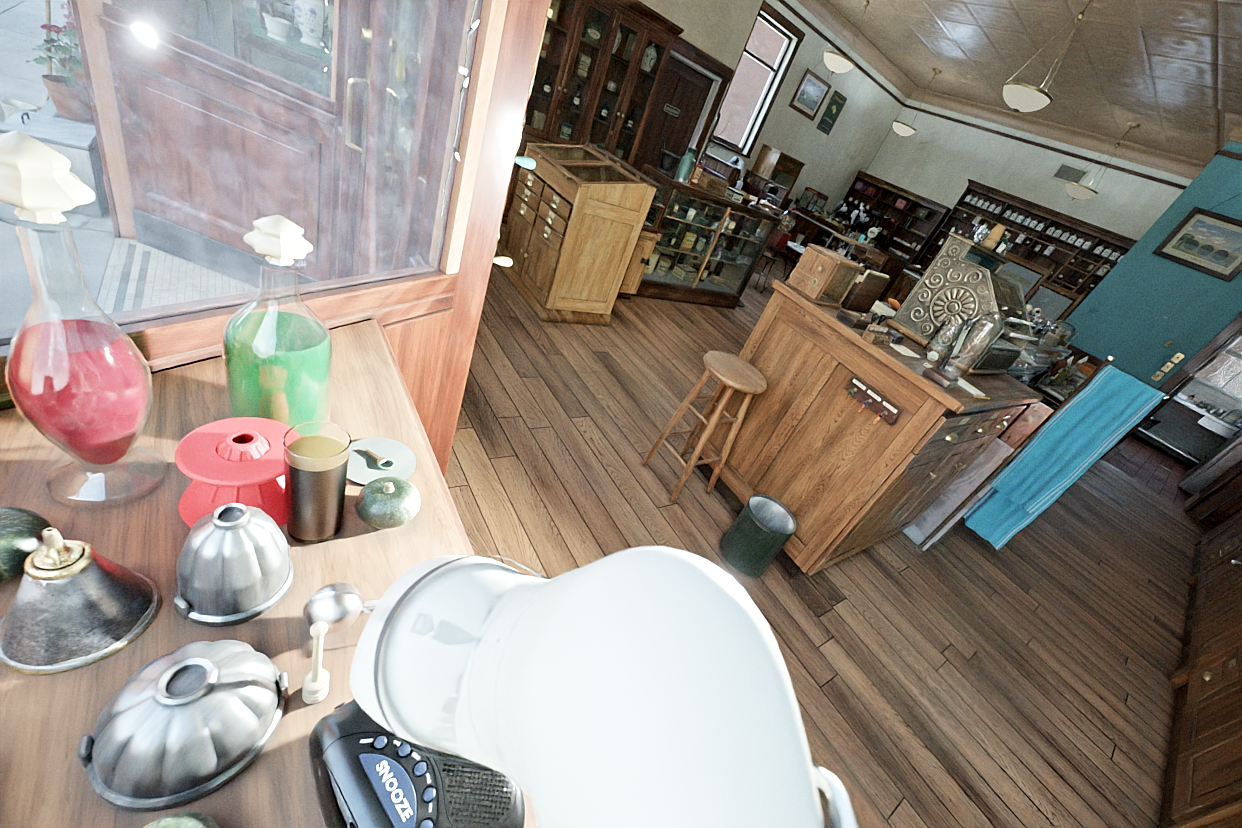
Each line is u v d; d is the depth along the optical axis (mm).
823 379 2077
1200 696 2413
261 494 543
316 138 2141
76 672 403
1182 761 2078
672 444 2815
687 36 5087
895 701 1921
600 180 3525
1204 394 8566
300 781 401
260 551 457
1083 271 7880
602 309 3724
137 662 422
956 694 2075
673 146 5908
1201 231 5683
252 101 2091
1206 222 5647
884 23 7399
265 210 2317
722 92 5684
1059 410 2359
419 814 364
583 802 106
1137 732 2320
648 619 123
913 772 1699
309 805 392
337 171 2201
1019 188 8813
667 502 2377
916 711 1920
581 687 116
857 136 10083
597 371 3183
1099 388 2235
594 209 3156
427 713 197
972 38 6495
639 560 140
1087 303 6499
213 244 2422
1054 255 8457
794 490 2224
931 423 1759
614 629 122
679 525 2275
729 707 114
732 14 5196
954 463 2377
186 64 2043
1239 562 3536
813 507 2153
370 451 695
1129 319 6201
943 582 2725
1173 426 8870
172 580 482
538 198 3401
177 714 356
